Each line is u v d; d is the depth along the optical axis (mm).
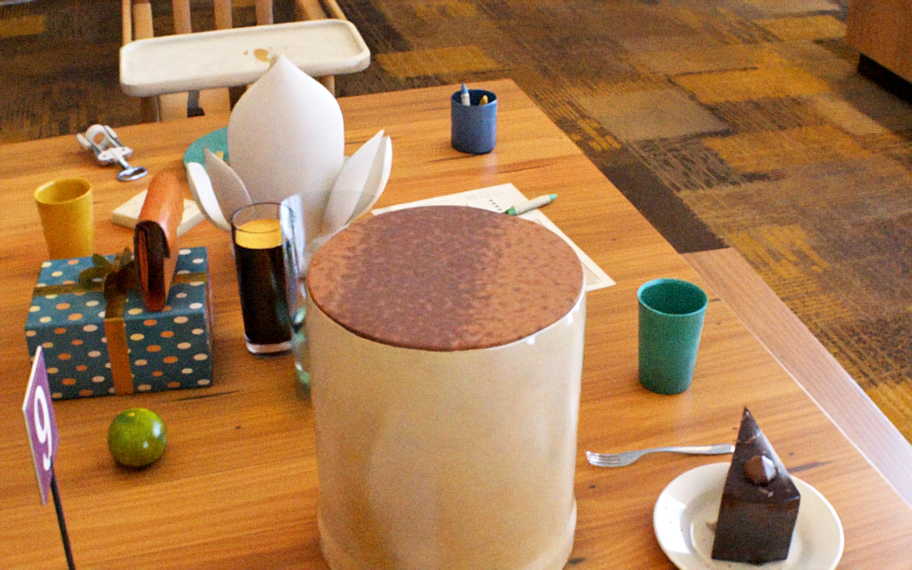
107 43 4620
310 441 1138
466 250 935
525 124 1821
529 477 890
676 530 1006
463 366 821
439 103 1896
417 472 864
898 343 2716
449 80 4198
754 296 1974
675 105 4007
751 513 947
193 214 1520
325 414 899
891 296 2904
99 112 3972
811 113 3968
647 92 4110
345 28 2159
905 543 1004
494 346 822
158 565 986
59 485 1075
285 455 1119
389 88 4130
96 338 1166
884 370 2618
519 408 852
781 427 1155
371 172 1452
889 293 2917
